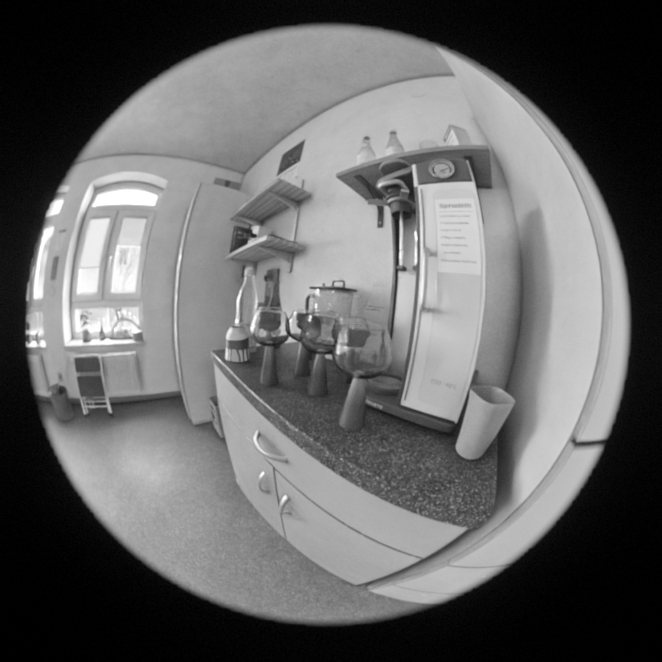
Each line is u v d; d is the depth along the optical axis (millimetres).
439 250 247
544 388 141
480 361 437
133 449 615
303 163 940
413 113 426
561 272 112
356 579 174
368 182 535
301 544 343
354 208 716
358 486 185
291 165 1027
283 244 824
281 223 1077
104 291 924
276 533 495
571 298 90
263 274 1214
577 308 75
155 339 1338
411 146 494
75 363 483
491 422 155
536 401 156
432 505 118
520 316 347
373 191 585
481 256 204
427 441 233
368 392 363
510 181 242
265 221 1220
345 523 211
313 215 883
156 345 1349
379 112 538
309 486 268
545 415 112
